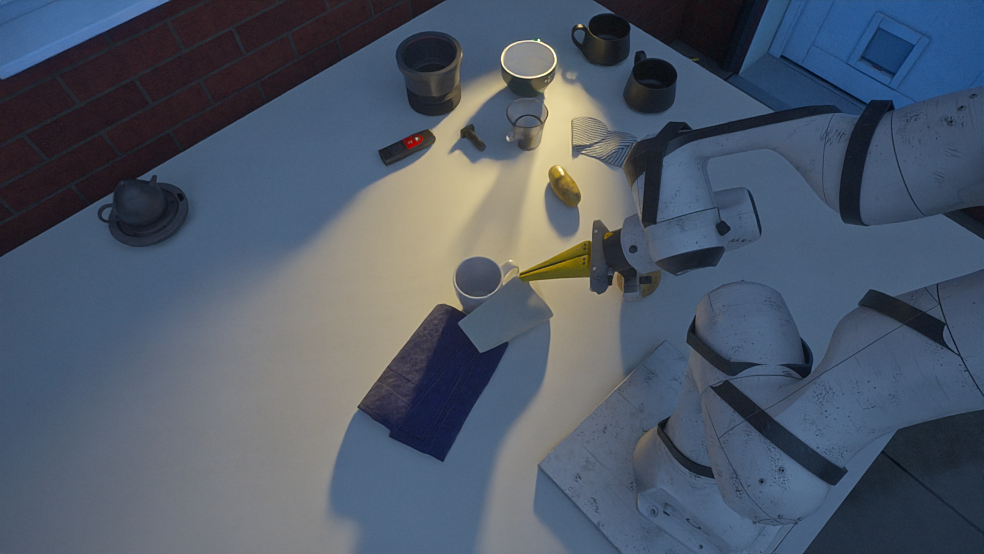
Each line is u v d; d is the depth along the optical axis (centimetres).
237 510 93.5
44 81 113.0
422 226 120.0
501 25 150.4
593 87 138.8
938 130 54.5
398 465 96.5
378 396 99.5
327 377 104.3
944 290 51.3
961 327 48.6
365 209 122.4
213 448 98.4
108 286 114.3
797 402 56.2
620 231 91.2
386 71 142.8
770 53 276.2
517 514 92.4
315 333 108.5
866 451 96.5
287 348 107.2
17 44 106.4
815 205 120.7
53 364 106.5
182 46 126.5
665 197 75.3
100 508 94.0
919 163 55.5
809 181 64.3
